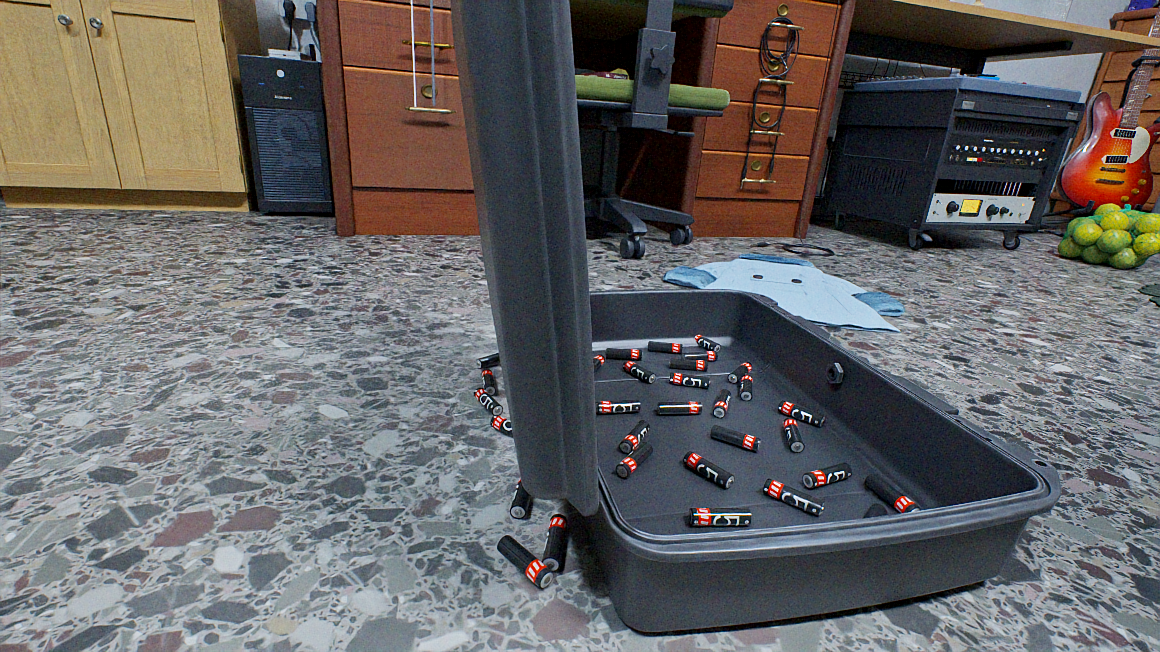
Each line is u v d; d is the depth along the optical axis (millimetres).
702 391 677
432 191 1481
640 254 1400
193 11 1427
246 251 1224
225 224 1476
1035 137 1769
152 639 336
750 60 1603
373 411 609
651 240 1660
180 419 568
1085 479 574
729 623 361
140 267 1059
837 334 957
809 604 366
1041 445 636
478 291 1056
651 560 329
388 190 1448
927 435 489
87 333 755
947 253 1784
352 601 372
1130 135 2282
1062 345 981
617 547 344
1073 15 2845
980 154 1727
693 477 513
